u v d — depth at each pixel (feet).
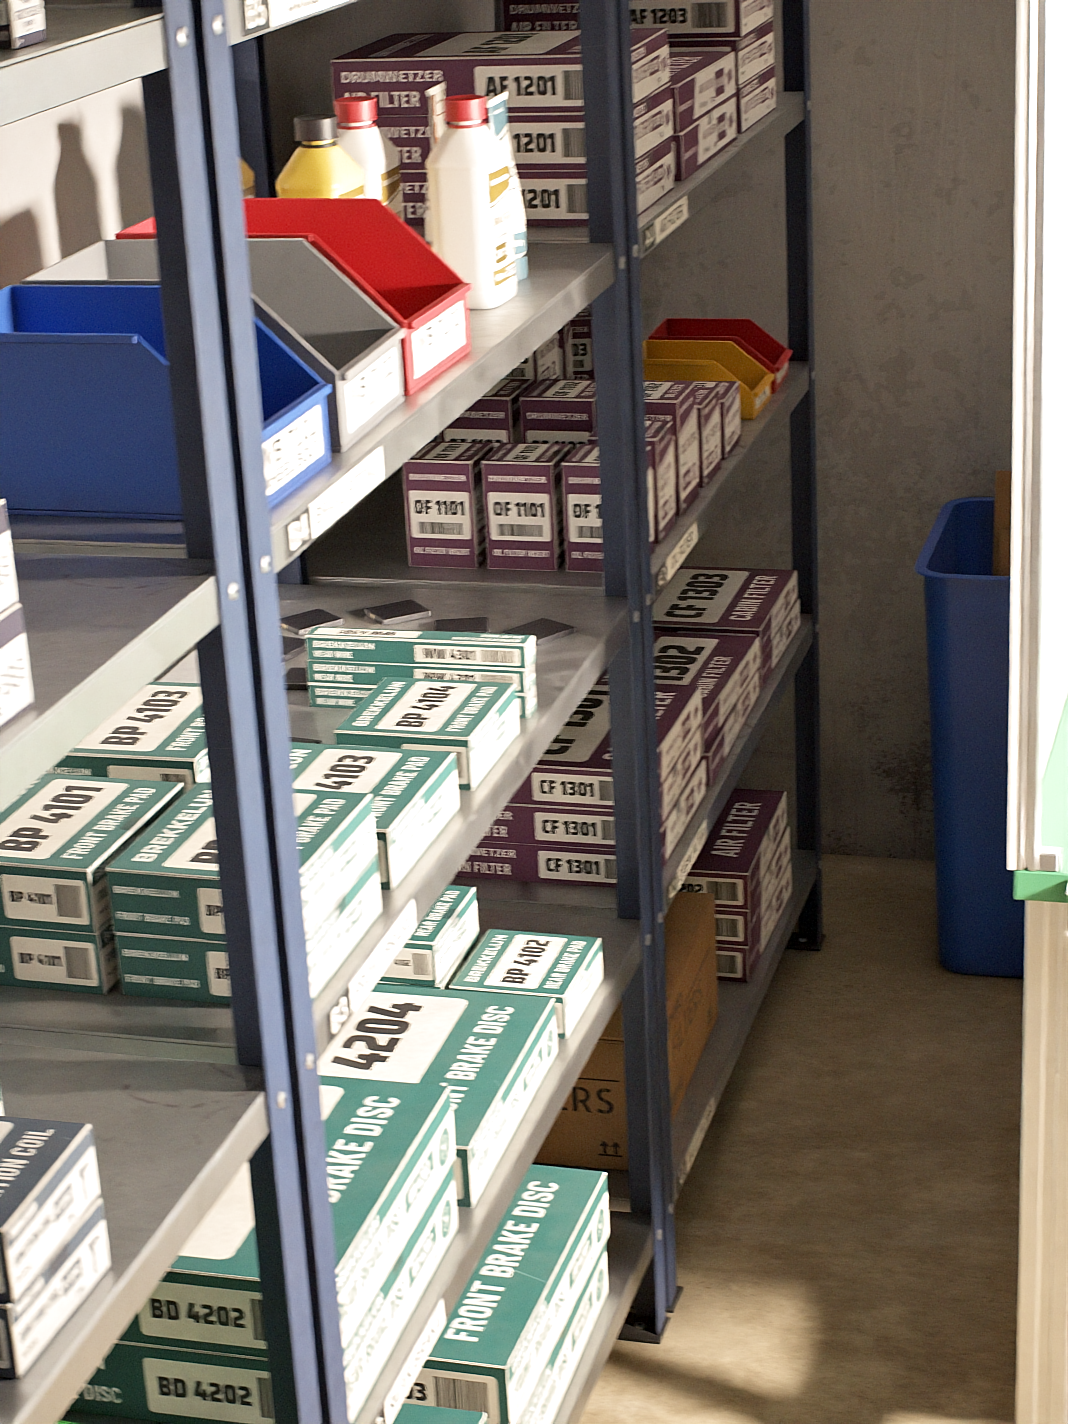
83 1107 5.887
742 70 10.508
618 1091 10.035
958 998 12.338
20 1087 5.988
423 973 8.680
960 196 12.550
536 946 8.914
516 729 7.849
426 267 7.206
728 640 11.309
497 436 9.922
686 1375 9.685
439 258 7.187
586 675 8.441
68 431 5.879
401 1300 7.093
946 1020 12.142
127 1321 5.262
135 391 5.800
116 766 6.962
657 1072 9.724
